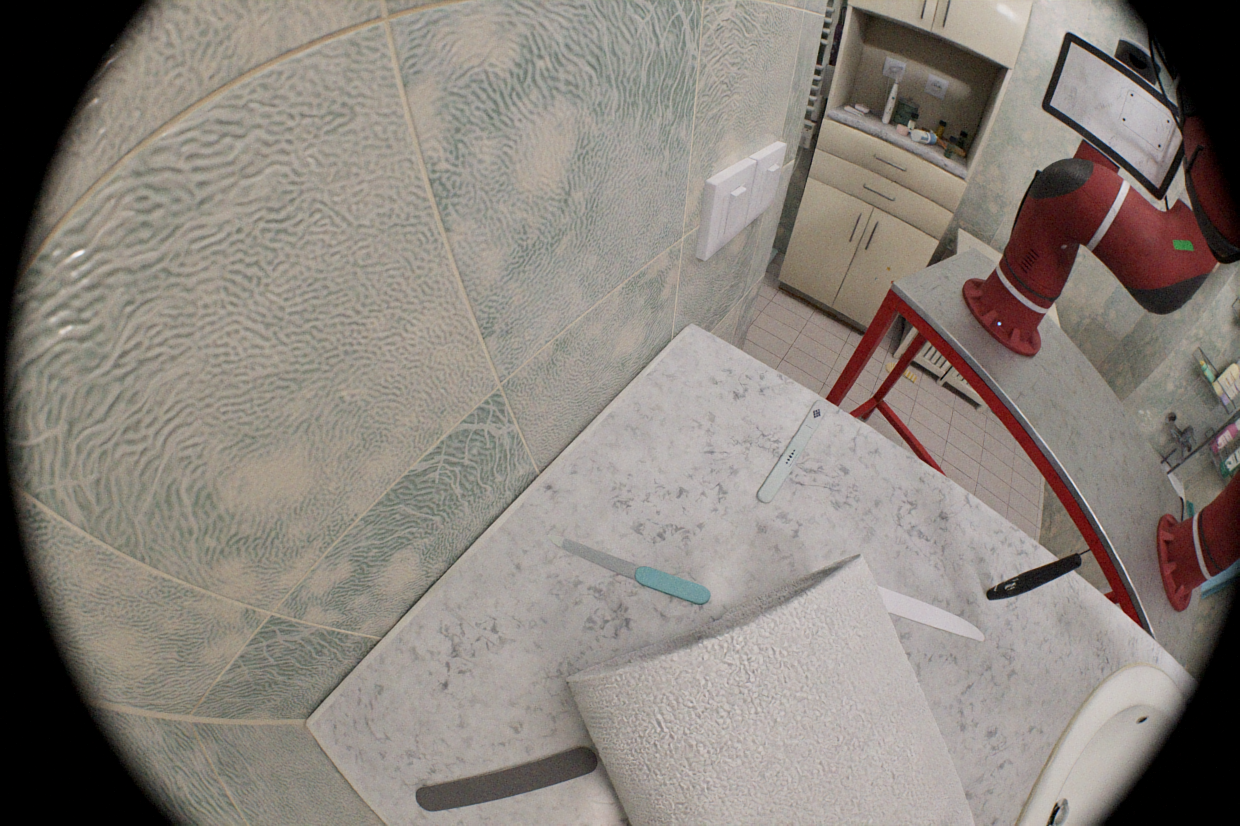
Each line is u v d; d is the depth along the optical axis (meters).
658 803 0.140
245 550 0.129
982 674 0.229
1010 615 0.256
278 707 0.173
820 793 0.125
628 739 0.161
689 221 0.334
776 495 0.343
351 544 0.195
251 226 0.086
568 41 0.141
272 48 0.058
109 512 0.061
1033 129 0.820
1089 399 0.489
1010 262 0.508
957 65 0.868
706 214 0.341
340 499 0.175
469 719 0.231
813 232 1.499
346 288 0.131
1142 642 0.181
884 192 1.187
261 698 0.156
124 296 0.054
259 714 0.156
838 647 0.166
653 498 0.342
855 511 0.332
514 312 0.224
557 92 0.157
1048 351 0.557
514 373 0.254
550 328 0.260
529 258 0.210
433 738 0.218
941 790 0.114
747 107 0.300
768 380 0.416
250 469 0.122
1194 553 0.205
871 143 1.095
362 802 0.169
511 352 0.240
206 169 0.063
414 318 0.168
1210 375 0.425
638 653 0.256
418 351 0.180
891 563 0.302
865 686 0.154
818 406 0.394
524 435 0.302
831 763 0.133
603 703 0.174
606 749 0.170
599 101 0.179
